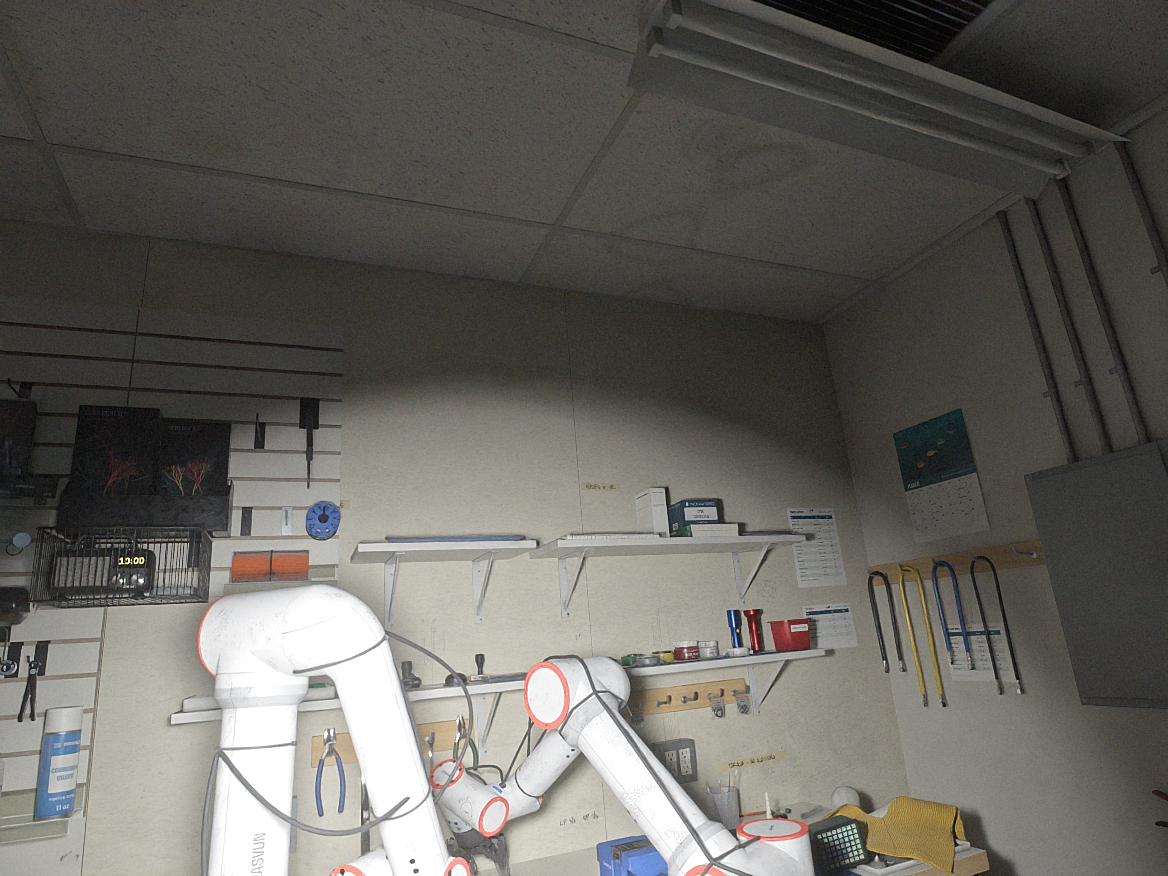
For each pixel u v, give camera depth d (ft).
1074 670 5.562
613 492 7.035
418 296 6.832
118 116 4.623
